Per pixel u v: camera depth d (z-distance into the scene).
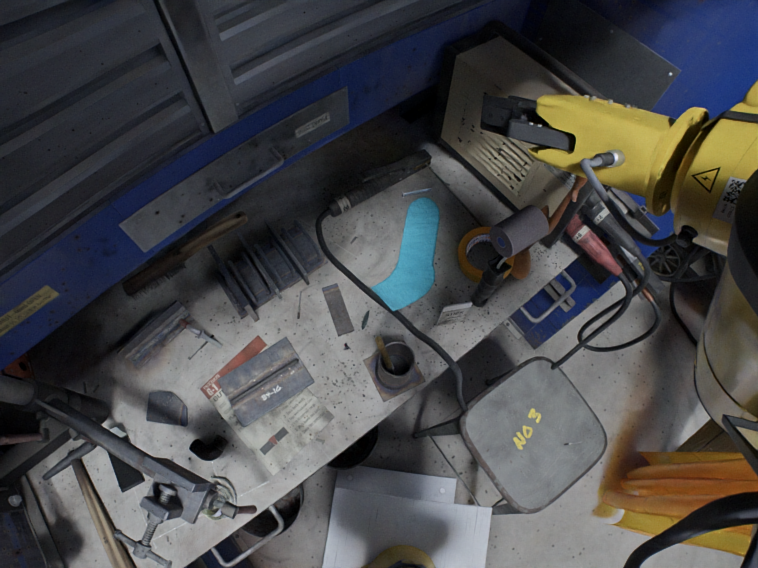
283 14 0.494
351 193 0.839
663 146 0.226
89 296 0.636
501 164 0.789
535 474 0.969
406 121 0.952
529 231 0.541
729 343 0.152
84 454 0.684
